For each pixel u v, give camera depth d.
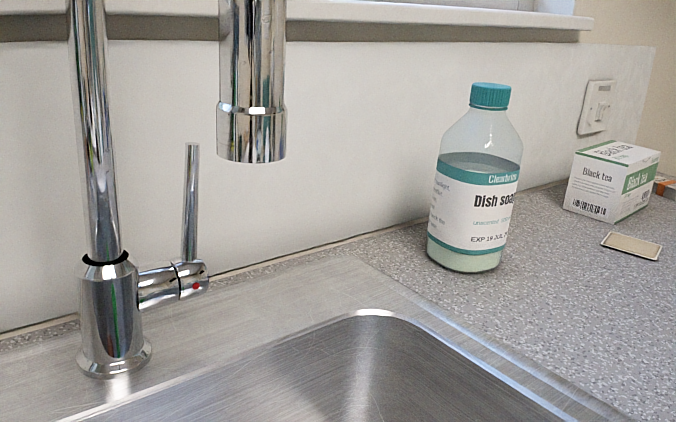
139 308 0.395
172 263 0.416
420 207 0.717
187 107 0.472
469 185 0.545
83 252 0.456
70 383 0.382
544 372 0.427
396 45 0.599
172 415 0.399
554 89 0.825
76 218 0.444
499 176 0.543
